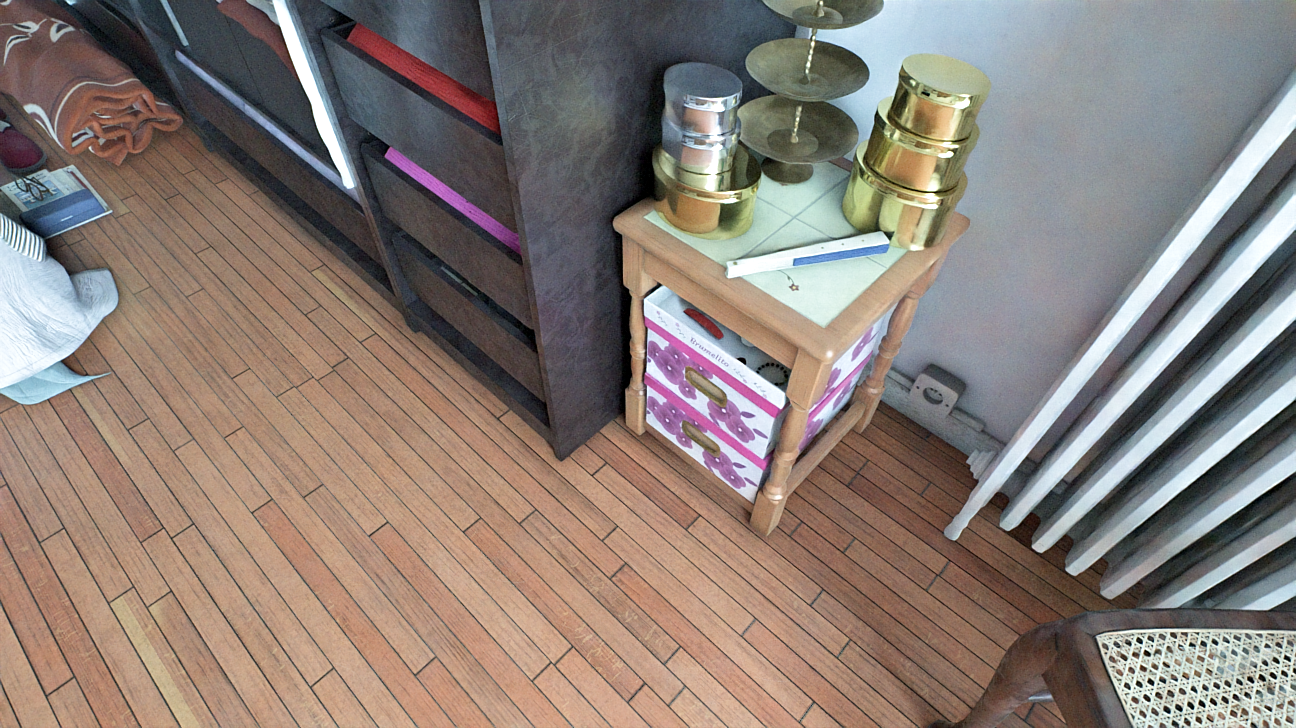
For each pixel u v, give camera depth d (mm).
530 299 997
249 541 1206
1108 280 987
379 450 1331
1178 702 647
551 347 1081
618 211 1015
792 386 925
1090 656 673
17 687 1048
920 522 1260
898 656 1108
